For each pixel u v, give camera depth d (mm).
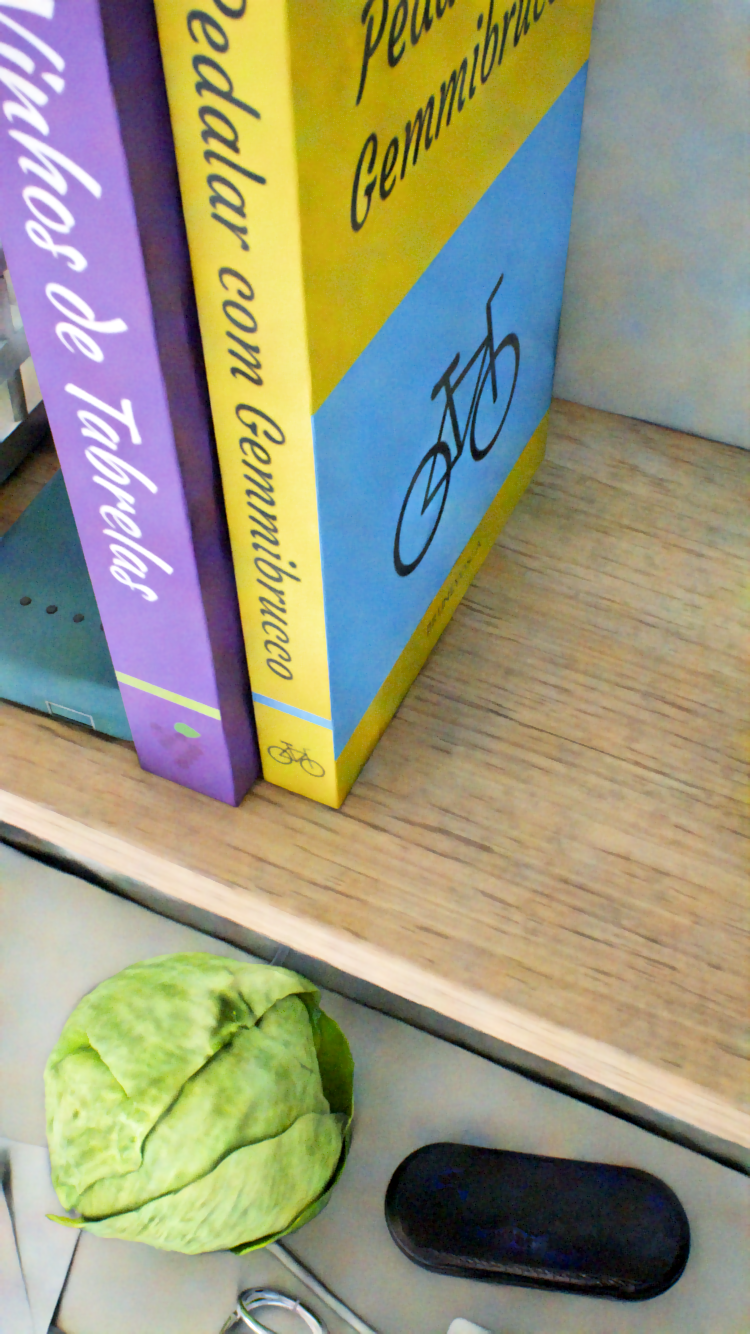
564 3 273
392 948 292
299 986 684
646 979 286
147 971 688
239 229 201
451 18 222
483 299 289
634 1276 675
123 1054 641
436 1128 756
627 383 400
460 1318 662
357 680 295
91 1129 641
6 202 205
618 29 325
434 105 227
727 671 340
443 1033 811
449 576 339
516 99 265
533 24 260
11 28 181
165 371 218
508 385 331
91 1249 719
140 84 186
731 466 390
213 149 192
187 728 300
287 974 693
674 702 334
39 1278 708
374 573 281
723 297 365
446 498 313
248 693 299
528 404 356
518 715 333
